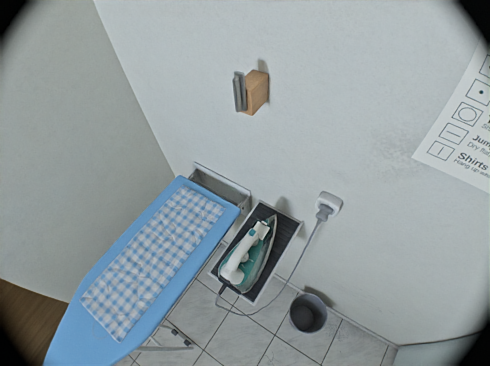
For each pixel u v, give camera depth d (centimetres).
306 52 39.0
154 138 102.8
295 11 35.0
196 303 149.6
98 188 89.0
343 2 30.3
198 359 131.7
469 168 35.5
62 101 64.9
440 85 30.4
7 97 51.8
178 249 76.3
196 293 153.1
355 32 32.4
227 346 134.8
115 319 65.3
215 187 103.1
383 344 127.9
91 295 69.3
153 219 82.8
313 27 35.3
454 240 48.1
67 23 56.3
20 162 61.3
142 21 55.0
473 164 34.6
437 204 44.8
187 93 66.6
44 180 69.7
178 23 49.6
